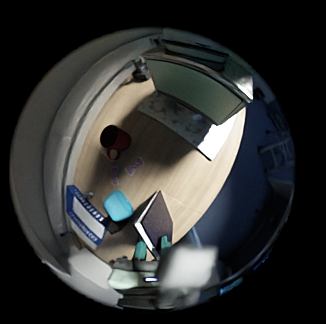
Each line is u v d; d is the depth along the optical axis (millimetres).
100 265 405
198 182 313
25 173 103
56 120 181
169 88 196
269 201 638
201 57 55
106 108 381
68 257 376
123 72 298
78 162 435
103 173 393
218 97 117
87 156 415
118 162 374
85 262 339
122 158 369
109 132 310
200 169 309
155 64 115
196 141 298
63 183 396
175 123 310
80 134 366
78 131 359
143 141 348
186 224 327
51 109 142
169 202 338
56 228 309
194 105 206
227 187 922
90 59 100
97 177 403
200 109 204
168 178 335
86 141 415
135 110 349
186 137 305
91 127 405
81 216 454
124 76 329
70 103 195
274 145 362
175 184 331
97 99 327
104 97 349
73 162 407
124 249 405
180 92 188
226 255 867
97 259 453
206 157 302
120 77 317
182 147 319
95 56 100
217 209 958
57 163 280
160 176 341
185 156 319
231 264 607
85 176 424
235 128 262
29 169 129
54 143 224
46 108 114
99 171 398
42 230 184
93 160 405
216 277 407
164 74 143
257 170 770
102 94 323
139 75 294
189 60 68
